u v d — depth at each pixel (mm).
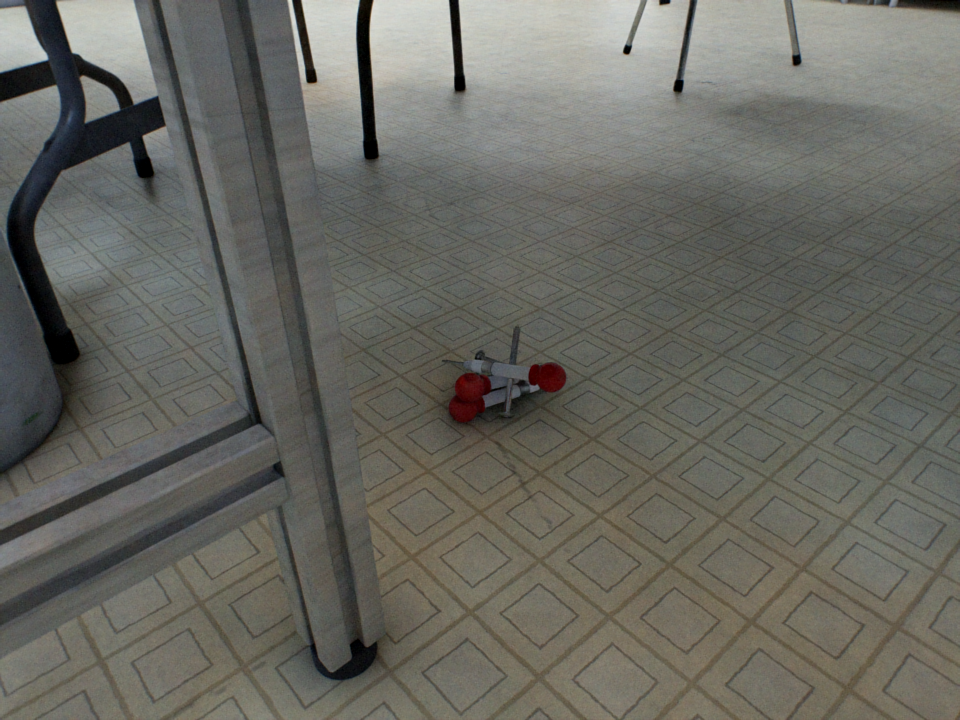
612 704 487
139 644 533
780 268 1018
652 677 503
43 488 347
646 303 942
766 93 1825
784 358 829
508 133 1580
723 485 659
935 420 731
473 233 1138
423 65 2174
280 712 487
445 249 1091
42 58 2373
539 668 511
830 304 931
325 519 440
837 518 623
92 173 1411
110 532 333
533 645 526
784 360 826
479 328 897
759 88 1869
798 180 1307
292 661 519
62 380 820
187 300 972
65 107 809
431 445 714
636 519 627
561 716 481
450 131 1600
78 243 1135
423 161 1433
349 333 893
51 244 1133
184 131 313
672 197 1249
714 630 533
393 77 2049
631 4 3126
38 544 317
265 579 580
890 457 687
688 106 1736
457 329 896
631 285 984
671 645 524
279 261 349
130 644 533
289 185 325
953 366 810
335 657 483
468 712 485
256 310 339
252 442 372
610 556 593
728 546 600
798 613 544
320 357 375
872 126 1574
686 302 942
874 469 673
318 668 509
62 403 784
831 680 499
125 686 505
